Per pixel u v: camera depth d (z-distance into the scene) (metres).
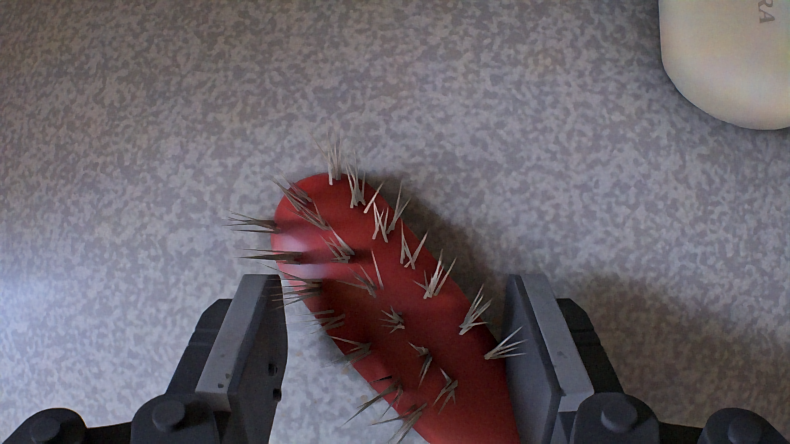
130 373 0.131
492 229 0.131
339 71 0.139
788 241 0.125
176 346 0.131
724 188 0.128
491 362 0.114
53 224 0.139
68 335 0.134
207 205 0.136
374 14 0.141
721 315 0.123
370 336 0.117
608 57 0.135
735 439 0.065
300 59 0.140
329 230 0.122
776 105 0.109
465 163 0.133
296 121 0.138
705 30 0.112
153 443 0.068
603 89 0.134
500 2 0.139
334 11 0.142
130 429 0.076
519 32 0.138
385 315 0.117
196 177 0.138
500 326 0.127
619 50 0.135
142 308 0.134
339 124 0.137
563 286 0.127
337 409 0.127
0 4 0.153
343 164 0.135
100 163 0.140
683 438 0.074
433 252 0.131
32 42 0.149
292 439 0.126
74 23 0.149
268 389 0.100
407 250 0.109
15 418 0.131
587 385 0.080
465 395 0.112
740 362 0.121
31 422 0.068
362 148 0.136
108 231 0.137
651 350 0.124
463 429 0.112
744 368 0.121
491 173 0.133
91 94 0.144
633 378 0.123
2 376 0.133
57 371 0.133
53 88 0.146
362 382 0.127
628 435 0.069
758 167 0.128
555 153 0.132
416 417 0.109
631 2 0.137
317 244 0.122
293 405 0.128
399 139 0.135
